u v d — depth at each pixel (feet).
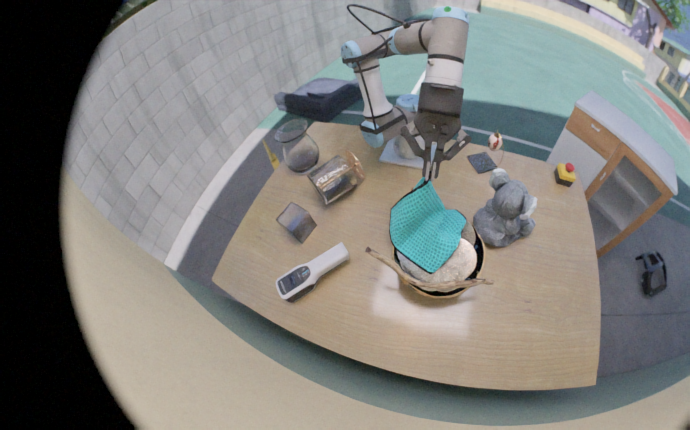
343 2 9.454
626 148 2.494
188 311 0.799
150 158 3.185
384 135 2.058
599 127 2.778
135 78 1.796
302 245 2.030
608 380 2.016
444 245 1.494
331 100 6.848
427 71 1.056
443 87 1.003
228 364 0.578
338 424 0.546
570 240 2.040
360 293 1.790
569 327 1.534
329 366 1.496
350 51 1.481
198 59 3.711
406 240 1.649
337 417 0.607
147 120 2.741
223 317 1.234
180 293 0.965
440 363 1.464
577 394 1.448
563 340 1.474
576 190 2.437
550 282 1.800
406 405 1.039
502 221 1.829
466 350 1.516
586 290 1.714
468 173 2.554
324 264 1.730
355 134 2.975
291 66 8.146
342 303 1.734
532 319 1.621
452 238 1.564
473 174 2.546
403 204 1.517
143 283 0.553
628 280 3.869
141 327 0.277
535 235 2.089
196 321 0.762
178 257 4.155
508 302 1.725
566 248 1.990
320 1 7.760
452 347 1.535
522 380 1.324
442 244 1.493
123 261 0.484
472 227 1.721
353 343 1.547
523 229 1.980
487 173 2.559
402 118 2.111
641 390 0.827
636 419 0.354
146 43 1.595
